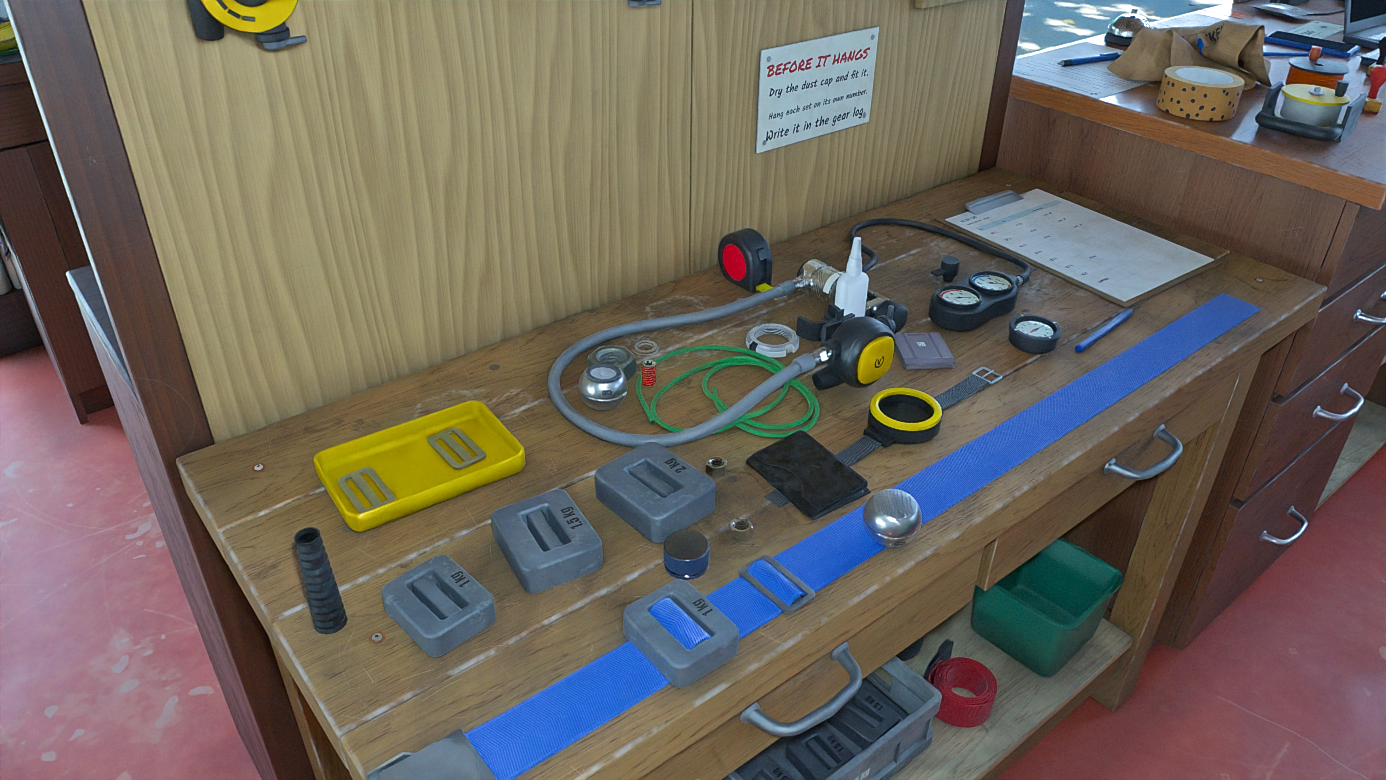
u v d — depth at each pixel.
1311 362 1.452
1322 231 1.321
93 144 0.790
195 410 0.945
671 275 1.271
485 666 0.738
